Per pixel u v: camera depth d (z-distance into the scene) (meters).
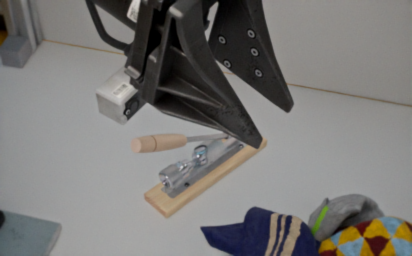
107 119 1.133
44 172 1.057
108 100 0.531
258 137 0.490
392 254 0.905
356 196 0.973
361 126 1.125
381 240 0.908
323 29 1.096
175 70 0.488
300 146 1.095
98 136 1.107
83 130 1.116
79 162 1.071
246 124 0.485
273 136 1.109
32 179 1.048
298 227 0.905
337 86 1.168
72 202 1.020
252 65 0.514
